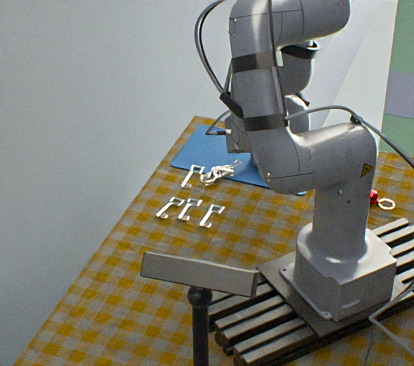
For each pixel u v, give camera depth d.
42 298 1.660
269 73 1.141
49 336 1.336
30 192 1.532
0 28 1.336
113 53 1.756
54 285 1.700
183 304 1.392
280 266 1.396
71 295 1.410
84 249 1.806
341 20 1.183
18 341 1.598
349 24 5.616
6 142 1.419
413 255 1.425
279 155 1.152
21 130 1.459
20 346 1.610
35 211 1.564
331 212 1.248
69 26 1.552
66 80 1.581
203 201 1.614
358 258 1.295
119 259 1.482
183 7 2.094
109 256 1.488
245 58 1.144
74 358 1.299
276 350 1.258
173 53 2.089
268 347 1.261
